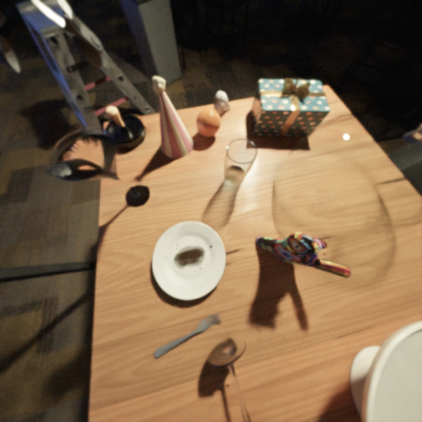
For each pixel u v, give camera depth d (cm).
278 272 29.7
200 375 24.2
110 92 166.5
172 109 31.2
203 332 26.3
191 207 35.1
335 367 24.4
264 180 37.6
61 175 19.4
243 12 236.0
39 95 166.2
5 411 74.6
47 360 81.7
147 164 39.9
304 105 35.3
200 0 255.1
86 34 19.0
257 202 35.4
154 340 26.0
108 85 171.2
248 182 37.4
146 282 29.4
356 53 188.9
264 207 34.9
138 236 32.7
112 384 24.0
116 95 164.4
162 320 27.0
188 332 26.3
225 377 24.1
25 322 88.2
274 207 34.8
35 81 175.9
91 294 93.2
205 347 25.5
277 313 27.2
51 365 80.9
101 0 260.6
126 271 30.1
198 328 26.0
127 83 94.9
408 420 14.9
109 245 32.1
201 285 27.7
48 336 85.6
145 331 26.5
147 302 28.1
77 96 87.7
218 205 35.2
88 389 77.2
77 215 112.8
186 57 190.6
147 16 118.7
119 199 36.1
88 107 90.4
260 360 24.8
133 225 33.7
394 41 112.3
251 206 35.0
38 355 82.5
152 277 29.7
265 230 32.9
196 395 23.4
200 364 24.7
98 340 26.1
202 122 36.9
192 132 43.9
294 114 35.7
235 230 33.0
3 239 106.7
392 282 28.8
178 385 23.8
